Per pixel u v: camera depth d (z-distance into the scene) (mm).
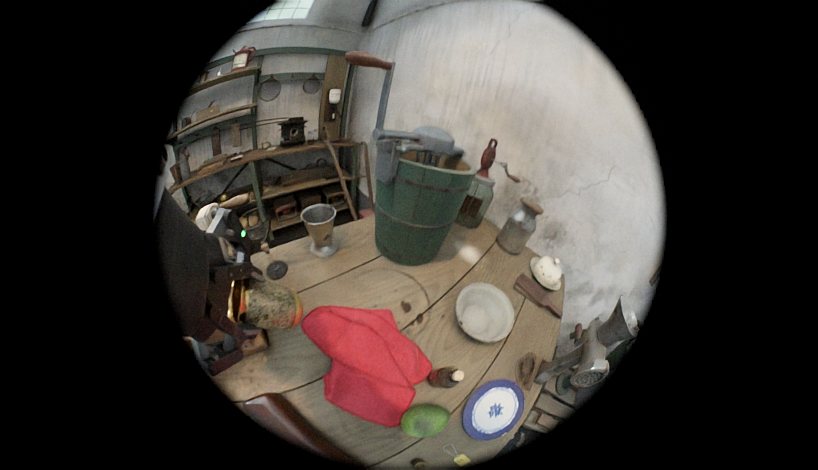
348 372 176
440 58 637
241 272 85
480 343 270
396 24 675
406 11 552
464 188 314
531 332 286
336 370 173
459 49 538
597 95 197
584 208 415
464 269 455
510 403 132
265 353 152
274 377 122
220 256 63
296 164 1419
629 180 207
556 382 268
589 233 410
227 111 481
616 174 258
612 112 174
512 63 411
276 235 1287
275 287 158
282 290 167
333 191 1602
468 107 670
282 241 1255
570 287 497
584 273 437
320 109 1202
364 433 88
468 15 364
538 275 447
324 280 338
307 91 984
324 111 1241
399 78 894
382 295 343
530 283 410
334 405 125
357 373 177
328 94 1143
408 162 272
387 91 201
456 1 316
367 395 156
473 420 114
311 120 1269
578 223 448
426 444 77
